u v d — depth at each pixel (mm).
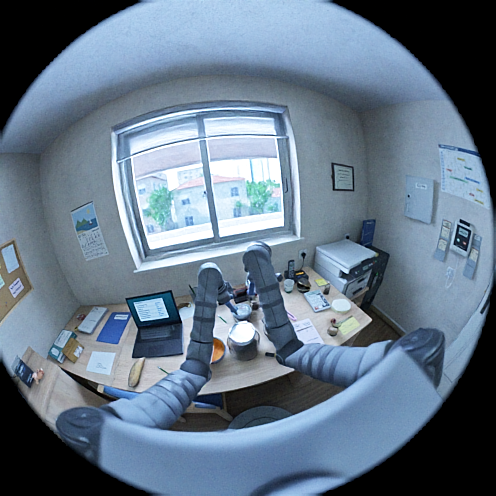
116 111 499
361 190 1120
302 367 256
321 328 631
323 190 1030
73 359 341
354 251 939
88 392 275
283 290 993
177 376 245
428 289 492
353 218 1209
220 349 606
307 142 865
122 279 930
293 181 1031
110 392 219
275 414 578
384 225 1034
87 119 424
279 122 822
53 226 601
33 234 397
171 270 996
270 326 392
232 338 533
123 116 537
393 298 935
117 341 609
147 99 536
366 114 715
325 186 1021
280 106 741
